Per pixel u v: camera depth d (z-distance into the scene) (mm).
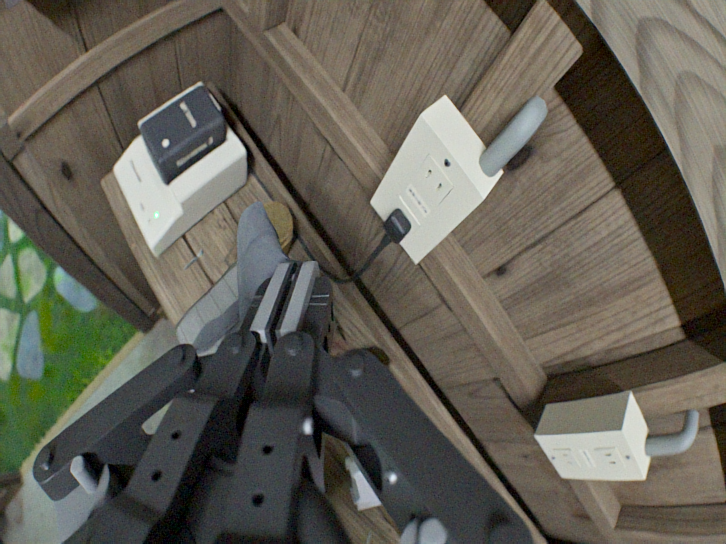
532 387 397
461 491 54
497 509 50
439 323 549
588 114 225
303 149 580
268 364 96
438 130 240
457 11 261
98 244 569
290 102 531
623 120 204
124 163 420
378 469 79
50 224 431
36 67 247
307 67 416
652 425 301
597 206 256
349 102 422
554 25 176
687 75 115
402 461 60
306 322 102
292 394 74
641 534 331
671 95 128
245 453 57
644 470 230
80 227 520
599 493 392
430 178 265
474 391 578
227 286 462
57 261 495
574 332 343
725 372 166
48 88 276
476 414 616
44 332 923
